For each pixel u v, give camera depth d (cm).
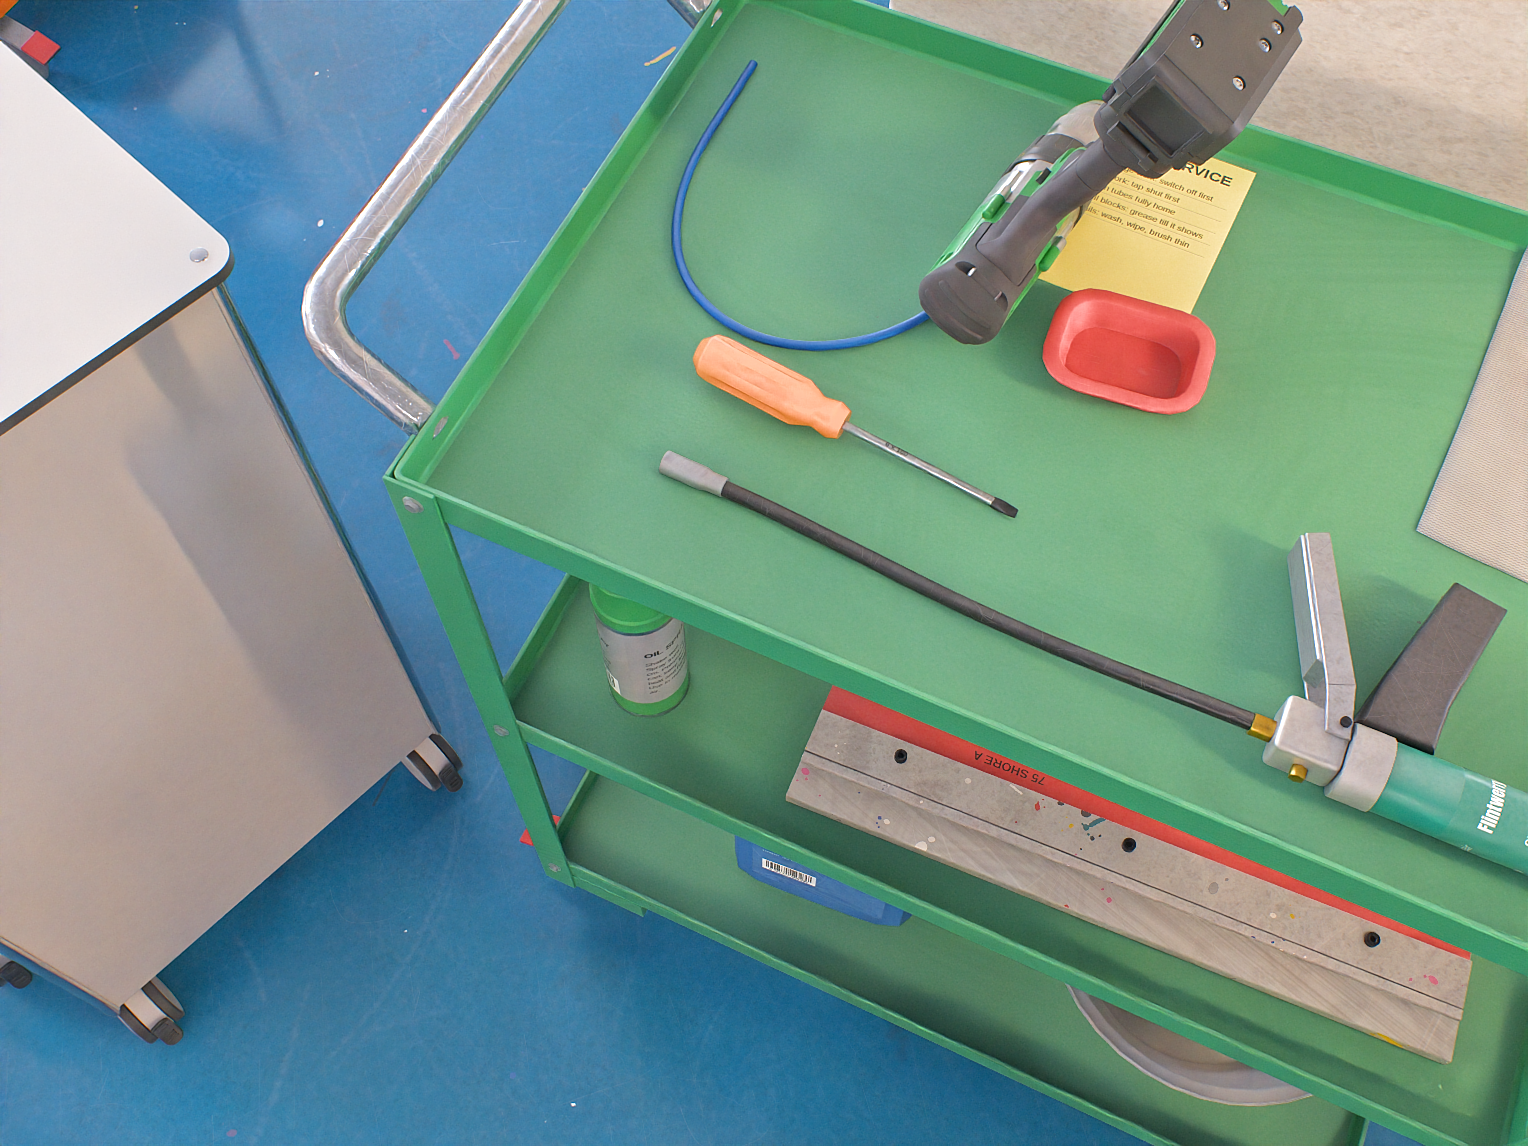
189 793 135.4
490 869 167.0
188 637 120.5
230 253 96.1
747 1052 157.8
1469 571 87.0
